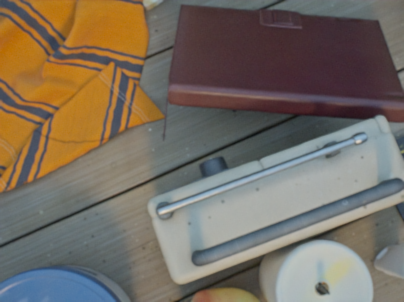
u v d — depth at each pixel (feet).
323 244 1.513
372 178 1.530
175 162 1.950
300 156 1.458
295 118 1.985
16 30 1.926
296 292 1.523
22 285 1.635
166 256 1.497
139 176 1.940
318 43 1.824
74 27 1.842
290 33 1.861
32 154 1.911
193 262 1.382
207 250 1.356
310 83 1.660
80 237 1.903
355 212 1.517
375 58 1.780
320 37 1.853
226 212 1.508
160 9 2.038
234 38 1.816
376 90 1.654
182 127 1.970
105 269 1.888
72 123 1.944
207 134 1.968
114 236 1.906
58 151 1.915
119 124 1.926
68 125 1.942
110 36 1.971
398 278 1.903
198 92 1.618
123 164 1.945
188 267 1.483
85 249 1.897
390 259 1.760
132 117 1.939
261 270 1.836
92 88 1.964
